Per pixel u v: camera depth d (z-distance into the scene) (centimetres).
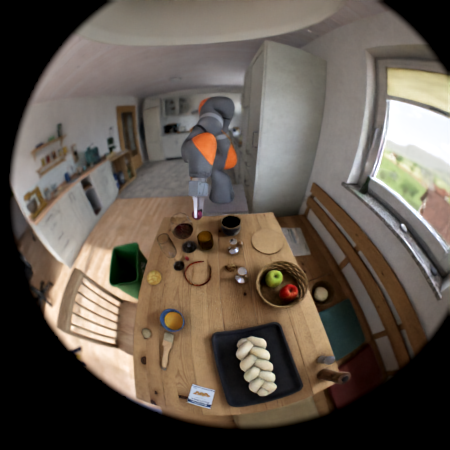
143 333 22.1
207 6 7.0
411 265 25.0
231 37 15.6
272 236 75.5
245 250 67.6
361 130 62.0
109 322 39.3
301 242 107.7
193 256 61.5
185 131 380.2
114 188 199.5
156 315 32.0
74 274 19.1
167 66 136.7
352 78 52.4
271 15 8.9
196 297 43.8
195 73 203.2
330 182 100.4
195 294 44.9
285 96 85.7
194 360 19.3
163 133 372.4
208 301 43.1
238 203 116.7
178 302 40.1
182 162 393.7
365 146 68.3
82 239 95.4
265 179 122.7
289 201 141.9
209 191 130.8
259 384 10.7
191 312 37.6
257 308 42.0
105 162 165.7
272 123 96.7
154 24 6.6
